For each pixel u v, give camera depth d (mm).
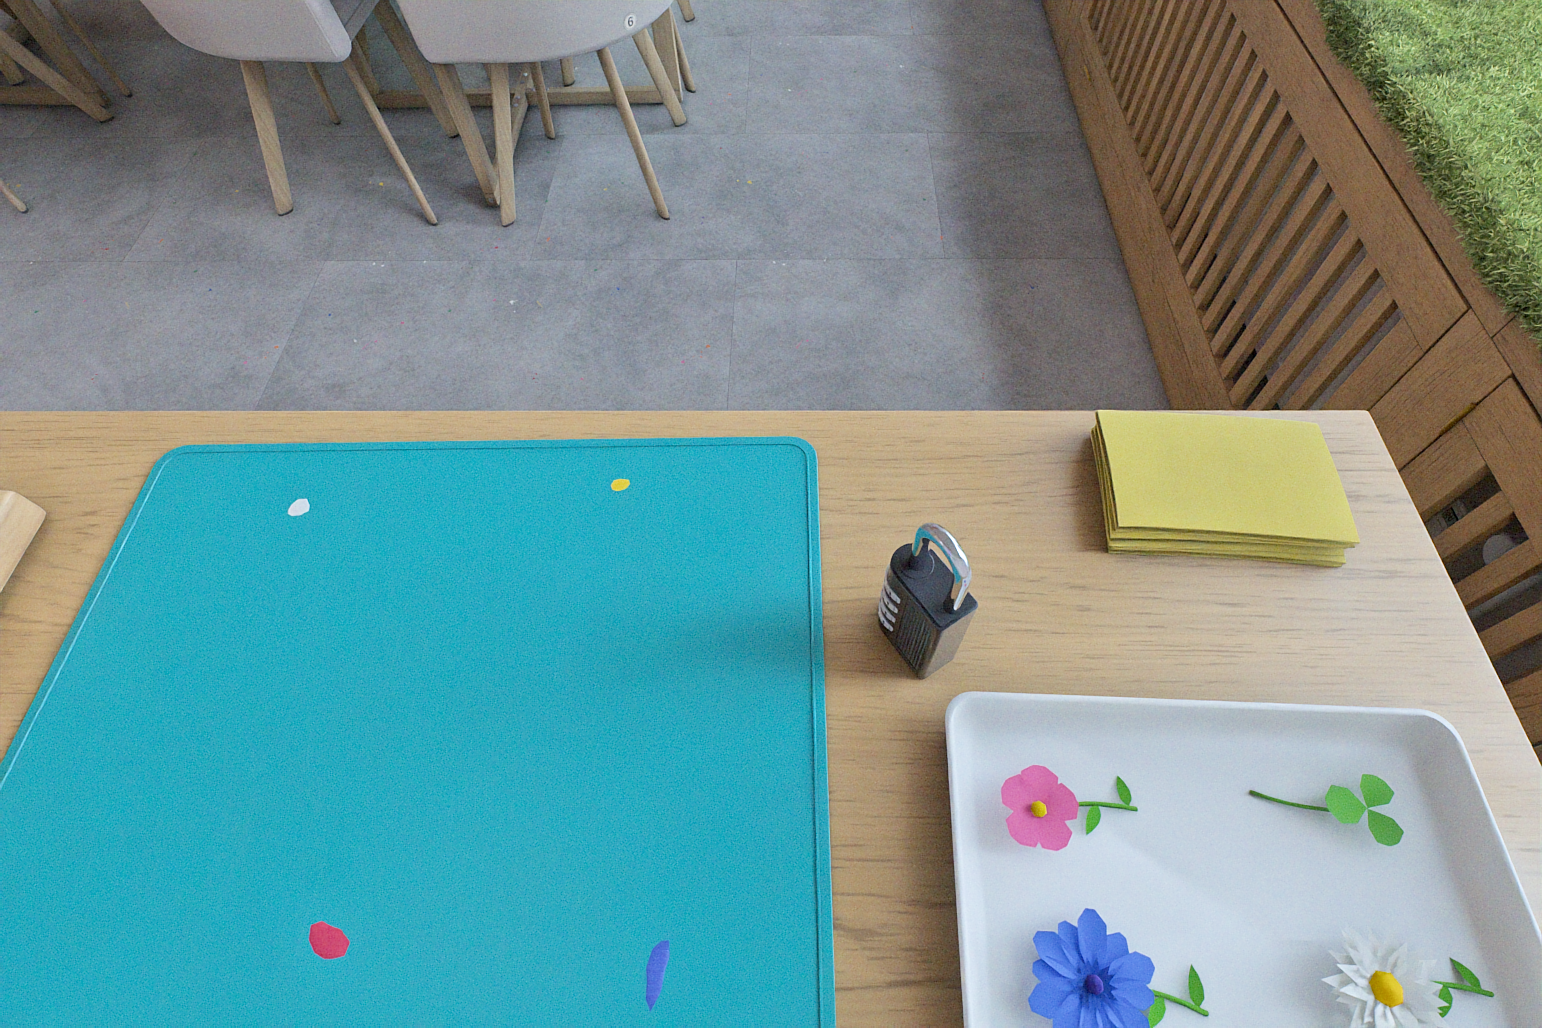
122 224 1818
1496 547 866
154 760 317
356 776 313
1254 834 296
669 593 354
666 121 2007
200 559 366
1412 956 266
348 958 280
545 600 353
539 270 1718
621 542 368
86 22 2305
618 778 311
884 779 312
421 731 322
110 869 296
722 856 296
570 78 2086
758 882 291
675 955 279
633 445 398
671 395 1526
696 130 1985
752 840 299
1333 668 334
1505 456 779
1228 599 351
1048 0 2233
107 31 2277
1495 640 793
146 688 334
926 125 1985
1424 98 881
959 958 279
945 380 1538
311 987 275
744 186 1864
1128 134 1678
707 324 1626
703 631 344
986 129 1973
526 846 299
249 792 310
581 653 339
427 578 360
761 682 332
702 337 1606
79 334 1632
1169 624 345
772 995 272
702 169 1901
